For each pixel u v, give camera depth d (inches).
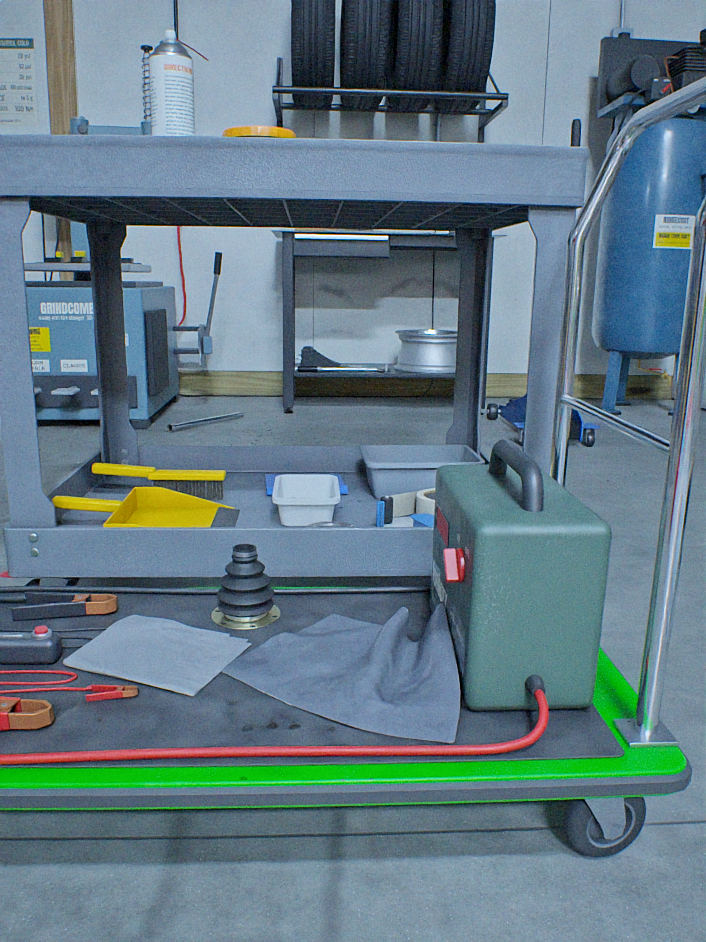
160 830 35.35
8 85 149.92
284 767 29.72
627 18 153.00
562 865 33.53
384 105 148.40
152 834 35.08
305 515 57.17
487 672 32.75
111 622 41.75
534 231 45.63
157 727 32.01
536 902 31.45
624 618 58.95
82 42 148.76
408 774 29.41
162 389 135.86
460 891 32.03
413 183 44.10
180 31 149.29
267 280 162.45
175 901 31.22
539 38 153.16
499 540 31.25
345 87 135.08
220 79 151.96
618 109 140.41
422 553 49.91
